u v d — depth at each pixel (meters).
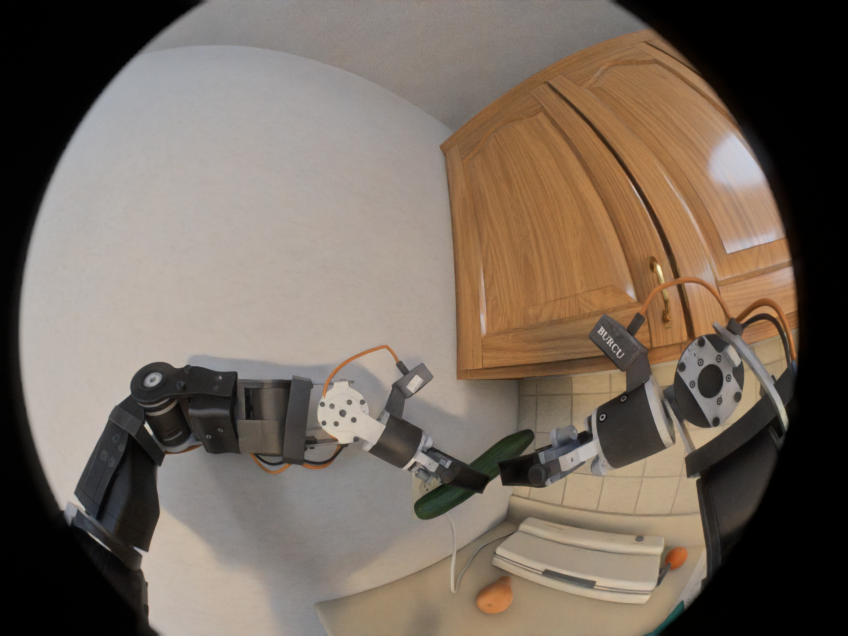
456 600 0.234
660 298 0.171
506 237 0.401
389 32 0.305
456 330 0.510
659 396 0.090
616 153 0.199
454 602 0.229
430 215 0.535
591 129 0.223
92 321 0.103
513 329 0.373
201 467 0.191
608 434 0.109
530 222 0.356
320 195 0.364
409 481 0.379
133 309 0.160
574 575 0.183
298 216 0.335
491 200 0.439
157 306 0.187
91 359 0.098
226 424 0.153
